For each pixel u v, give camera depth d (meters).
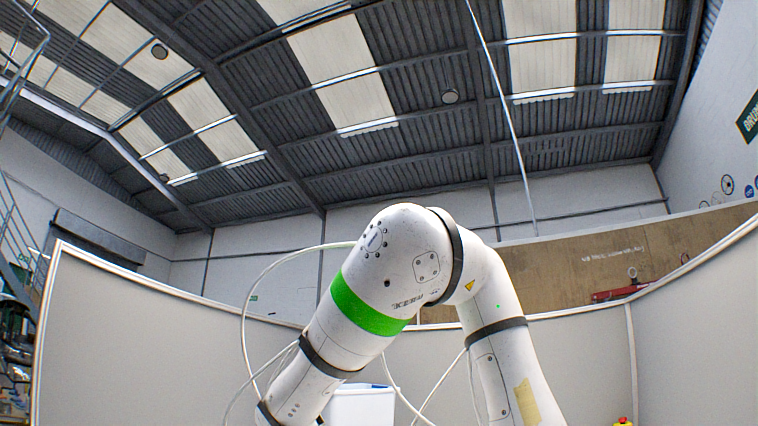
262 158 8.018
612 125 6.138
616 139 6.512
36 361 0.373
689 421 0.533
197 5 4.178
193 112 6.748
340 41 5.350
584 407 1.031
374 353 0.426
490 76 5.729
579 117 6.163
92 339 0.554
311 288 8.627
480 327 0.453
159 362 0.744
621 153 6.798
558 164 7.425
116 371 0.595
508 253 2.147
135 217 9.787
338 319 0.406
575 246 1.990
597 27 4.401
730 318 0.449
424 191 8.561
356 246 0.426
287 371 0.484
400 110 6.591
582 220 6.909
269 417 0.475
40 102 4.656
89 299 0.575
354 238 8.846
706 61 3.479
